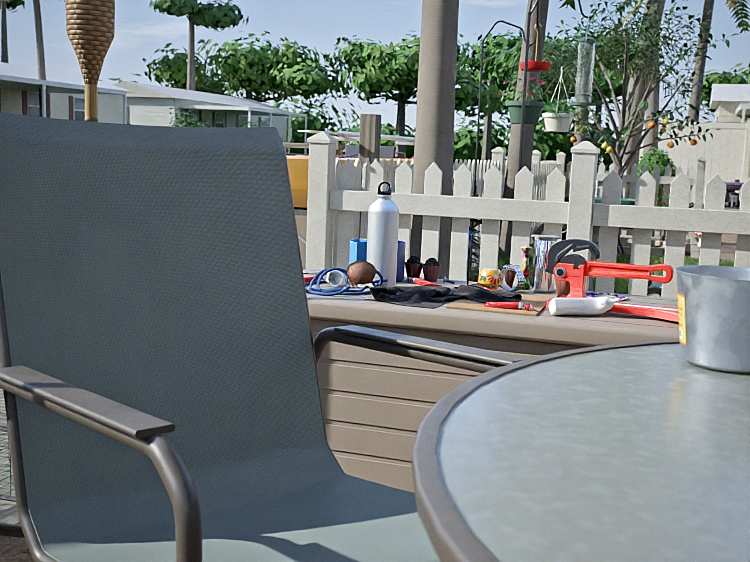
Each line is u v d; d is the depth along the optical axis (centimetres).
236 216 157.3
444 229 425.9
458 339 215.6
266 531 133.9
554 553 52.4
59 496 130.6
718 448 73.0
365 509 140.4
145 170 148.1
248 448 152.3
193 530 88.4
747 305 96.5
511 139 750.4
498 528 55.5
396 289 232.0
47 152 137.4
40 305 132.9
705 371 99.7
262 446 154.0
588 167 361.6
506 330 209.1
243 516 141.1
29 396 114.0
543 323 206.5
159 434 93.3
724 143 2016.8
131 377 141.2
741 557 53.0
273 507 144.5
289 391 158.4
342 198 397.5
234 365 153.0
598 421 79.0
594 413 81.5
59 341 134.1
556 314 213.1
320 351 164.7
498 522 56.4
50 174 137.2
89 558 121.8
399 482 224.2
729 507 60.6
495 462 67.4
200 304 150.8
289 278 161.6
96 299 139.2
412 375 219.9
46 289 134.0
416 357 145.3
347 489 150.0
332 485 152.6
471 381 90.2
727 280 96.5
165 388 144.7
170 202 150.1
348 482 153.1
